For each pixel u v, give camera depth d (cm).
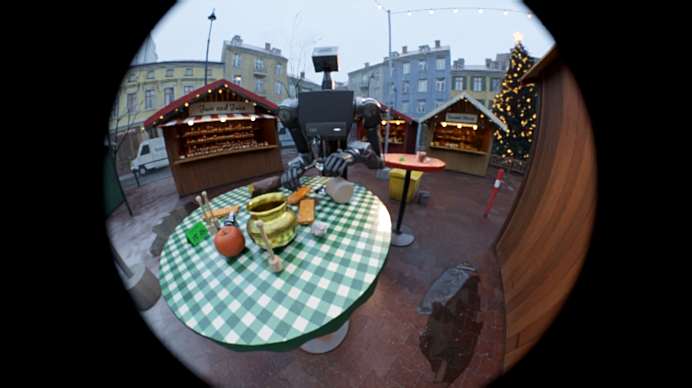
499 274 90.3
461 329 57.9
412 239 157.4
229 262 20.0
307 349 55.2
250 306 13.7
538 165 73.0
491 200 180.0
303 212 36.4
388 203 252.0
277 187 52.3
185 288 12.1
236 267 19.4
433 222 191.2
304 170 52.0
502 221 172.1
